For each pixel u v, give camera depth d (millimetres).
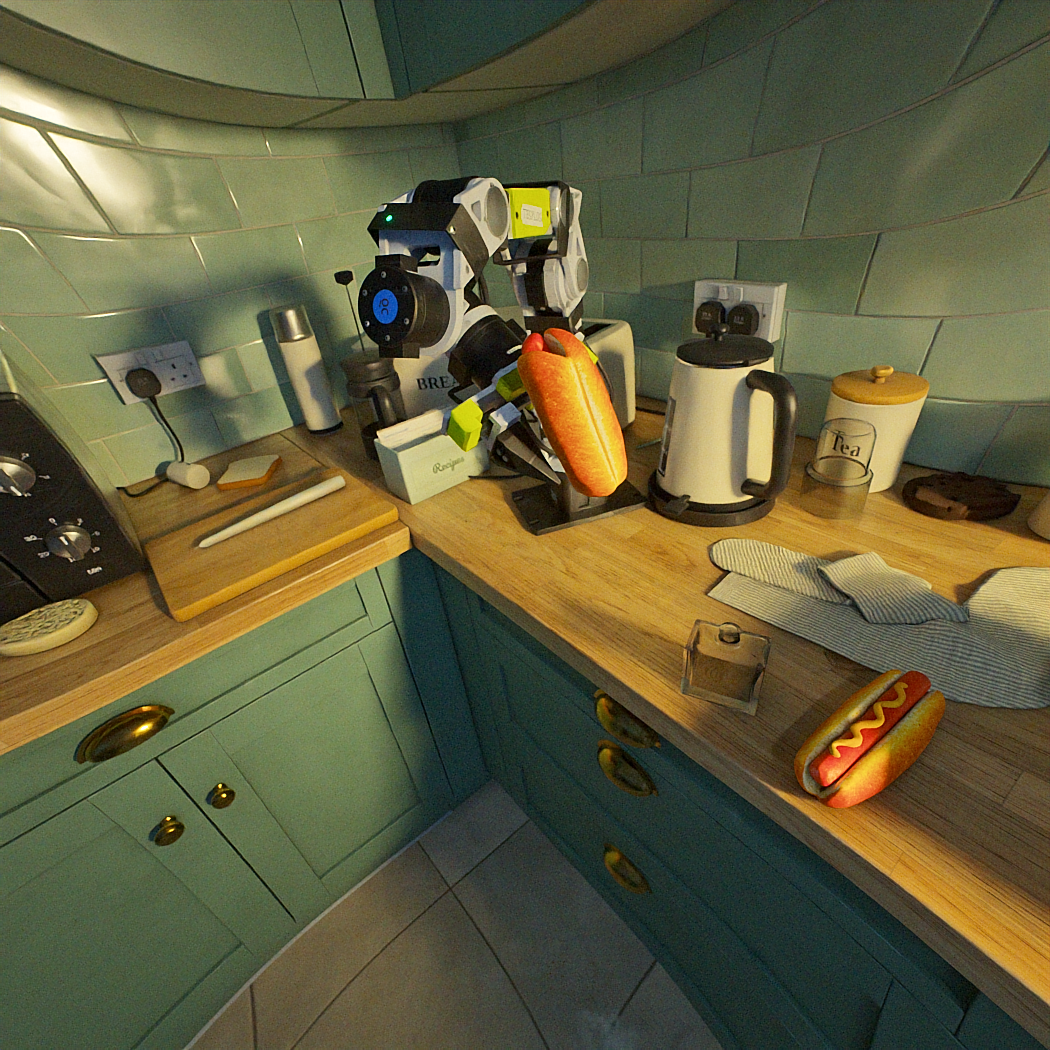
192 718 774
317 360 1123
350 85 816
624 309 1094
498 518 825
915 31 672
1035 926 369
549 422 396
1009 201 657
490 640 898
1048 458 709
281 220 1091
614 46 769
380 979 1127
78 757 698
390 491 940
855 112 708
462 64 723
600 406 401
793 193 774
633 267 1032
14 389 687
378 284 396
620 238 1027
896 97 686
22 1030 841
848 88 708
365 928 1202
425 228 396
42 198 921
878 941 485
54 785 708
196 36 724
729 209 847
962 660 507
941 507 685
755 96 771
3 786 680
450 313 425
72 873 773
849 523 710
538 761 984
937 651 518
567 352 369
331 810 1038
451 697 1123
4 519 687
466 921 1190
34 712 616
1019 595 572
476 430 415
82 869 778
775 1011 695
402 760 1113
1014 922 369
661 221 945
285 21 764
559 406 383
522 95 999
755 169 798
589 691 716
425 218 400
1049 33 631
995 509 679
